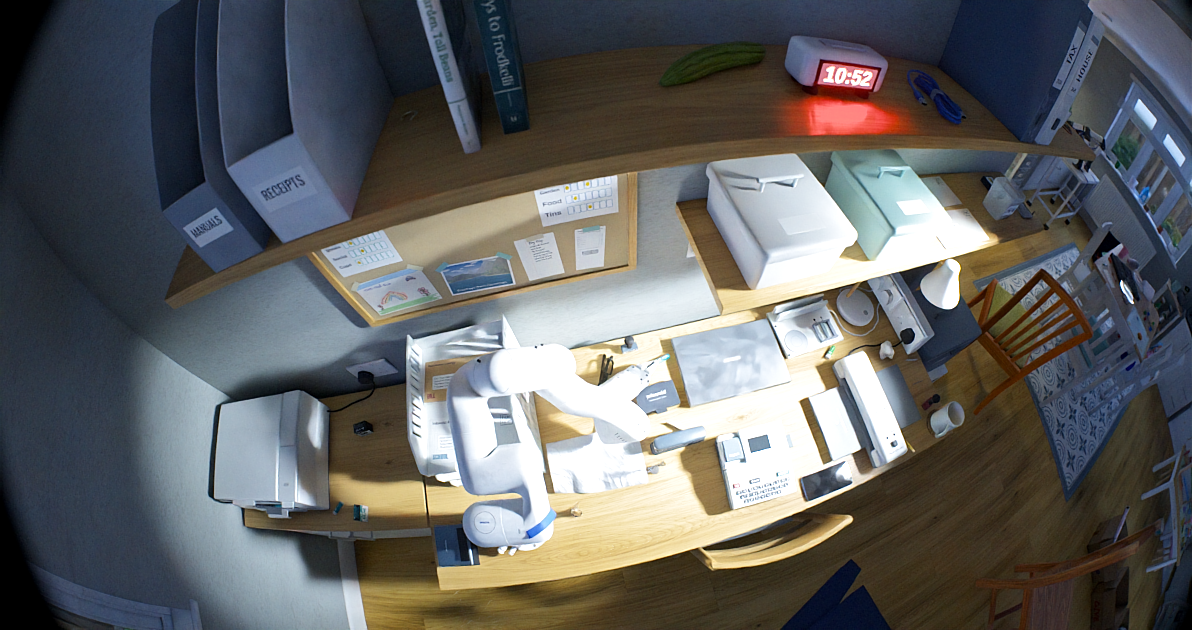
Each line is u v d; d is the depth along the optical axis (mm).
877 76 406
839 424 1007
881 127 404
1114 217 2060
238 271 325
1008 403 1678
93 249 327
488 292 888
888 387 1054
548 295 974
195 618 407
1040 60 319
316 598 1035
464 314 955
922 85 476
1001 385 1469
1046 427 1541
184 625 372
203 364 800
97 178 247
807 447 1004
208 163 229
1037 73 339
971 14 417
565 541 900
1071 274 1671
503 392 692
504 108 362
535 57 487
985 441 1584
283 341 840
